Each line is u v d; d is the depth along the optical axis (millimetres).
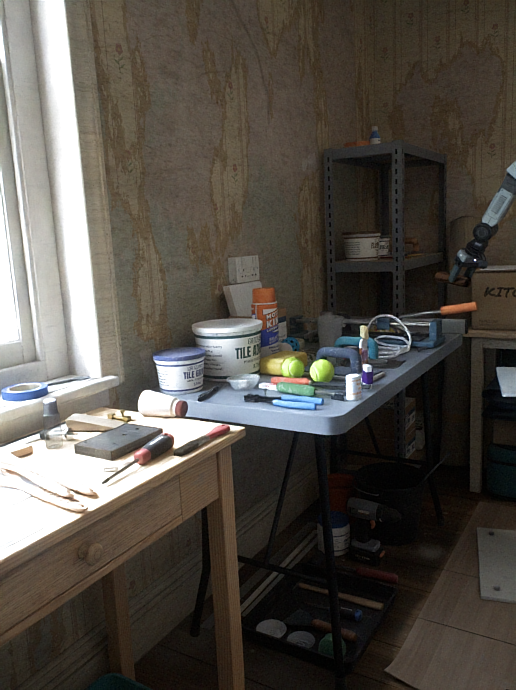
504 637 1795
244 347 1765
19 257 1530
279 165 2366
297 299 2552
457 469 3040
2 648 1398
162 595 1851
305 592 2061
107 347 1614
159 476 1105
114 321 1620
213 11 1955
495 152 2972
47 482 1012
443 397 3052
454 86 3013
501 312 2608
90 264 1549
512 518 2506
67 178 1534
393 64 3142
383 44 3149
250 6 2136
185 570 1951
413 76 3102
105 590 1578
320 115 2648
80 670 1578
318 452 1574
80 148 1500
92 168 1535
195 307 1952
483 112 2968
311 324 2678
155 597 1833
